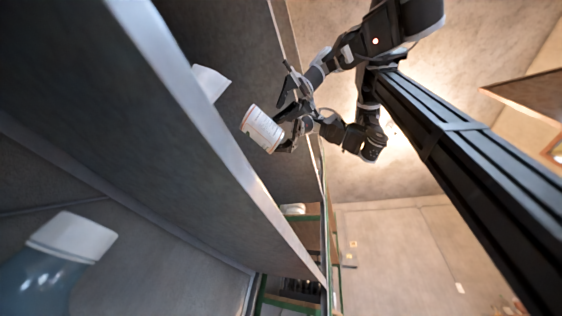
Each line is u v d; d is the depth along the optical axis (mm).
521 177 121
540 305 97
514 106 884
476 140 162
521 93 913
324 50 359
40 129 219
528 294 101
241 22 403
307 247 1496
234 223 320
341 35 343
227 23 410
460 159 168
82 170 275
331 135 464
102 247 146
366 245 2796
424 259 2290
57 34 107
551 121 723
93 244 136
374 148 394
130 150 206
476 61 1416
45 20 101
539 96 844
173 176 232
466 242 2195
